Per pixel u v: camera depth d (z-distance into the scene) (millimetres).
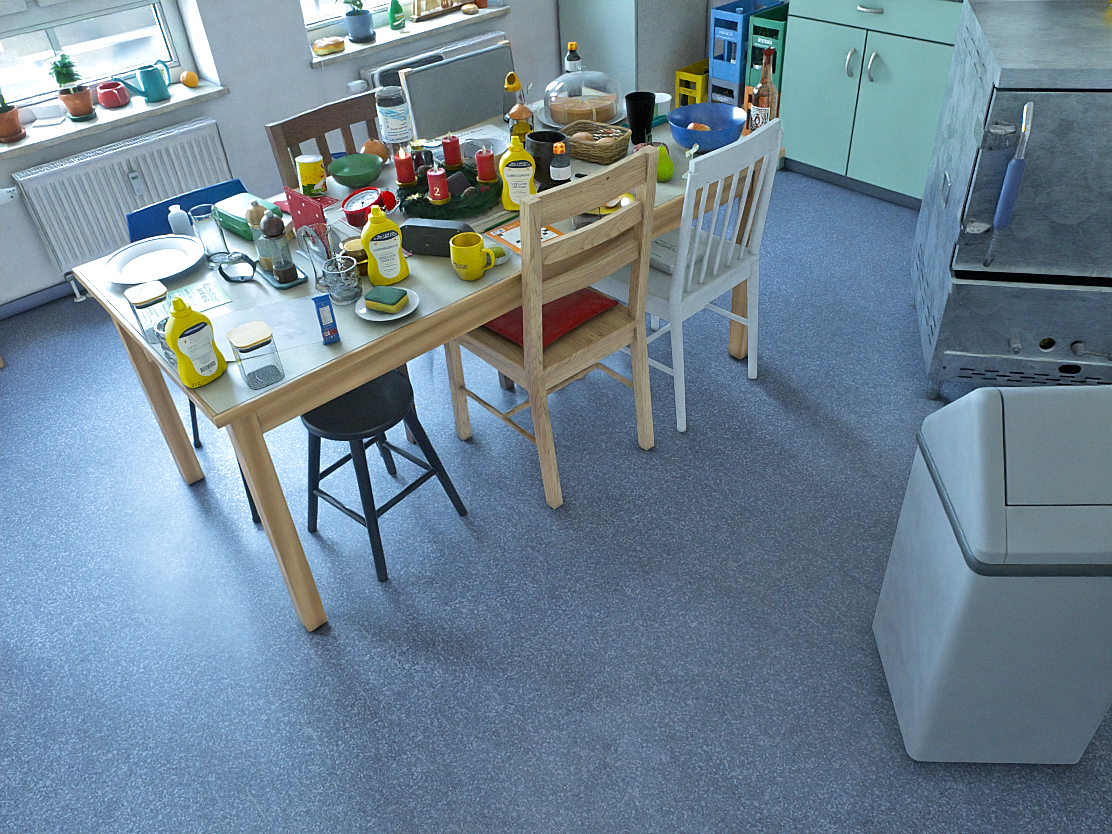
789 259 3573
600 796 1857
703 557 2357
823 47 3750
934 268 2780
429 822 1838
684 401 2711
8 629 2325
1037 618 1551
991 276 2524
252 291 2142
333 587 2363
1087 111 2196
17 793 1953
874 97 3675
